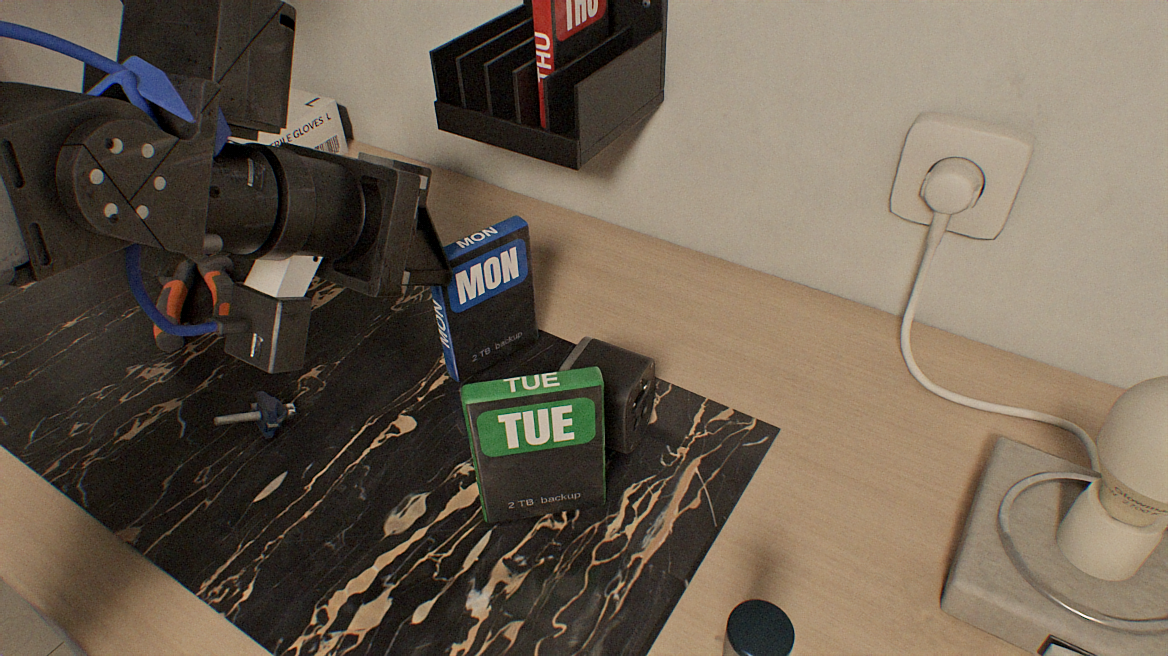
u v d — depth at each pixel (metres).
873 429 0.568
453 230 0.785
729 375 0.615
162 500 0.536
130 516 0.527
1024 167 0.526
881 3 0.533
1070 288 0.573
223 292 0.669
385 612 0.467
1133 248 0.534
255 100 0.361
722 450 0.554
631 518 0.512
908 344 0.606
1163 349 0.561
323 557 0.498
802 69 0.590
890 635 0.450
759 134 0.641
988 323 0.625
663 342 0.647
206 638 0.462
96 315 0.694
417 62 0.812
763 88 0.616
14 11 1.248
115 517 0.527
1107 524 0.415
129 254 0.344
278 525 0.517
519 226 0.568
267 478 0.548
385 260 0.432
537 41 0.567
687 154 0.692
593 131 0.586
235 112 0.353
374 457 0.559
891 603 0.465
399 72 0.836
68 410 0.605
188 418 0.594
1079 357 0.600
